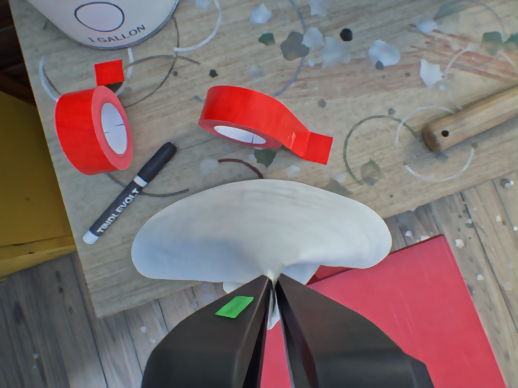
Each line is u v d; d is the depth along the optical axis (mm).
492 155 341
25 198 761
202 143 347
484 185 1230
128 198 329
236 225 182
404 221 1220
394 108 348
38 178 833
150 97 353
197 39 360
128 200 330
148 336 1189
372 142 344
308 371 69
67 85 356
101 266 335
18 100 862
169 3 346
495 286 1189
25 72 905
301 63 354
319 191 280
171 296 1204
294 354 102
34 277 1219
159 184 343
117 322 1197
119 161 303
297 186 288
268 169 343
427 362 481
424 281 494
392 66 353
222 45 359
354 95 350
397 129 345
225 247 165
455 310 488
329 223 191
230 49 358
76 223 340
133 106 353
